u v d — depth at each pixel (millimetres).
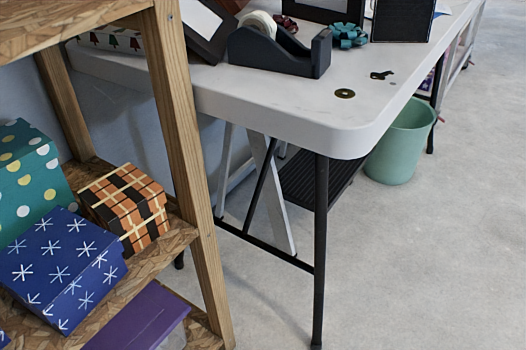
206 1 645
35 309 456
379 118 442
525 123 1755
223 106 513
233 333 944
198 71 553
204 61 580
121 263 560
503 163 1526
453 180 1458
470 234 1244
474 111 1851
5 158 544
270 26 521
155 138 1022
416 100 1410
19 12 369
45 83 697
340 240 1256
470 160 1550
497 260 1155
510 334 966
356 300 1081
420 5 576
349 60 564
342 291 1107
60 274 482
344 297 1091
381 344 974
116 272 555
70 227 547
